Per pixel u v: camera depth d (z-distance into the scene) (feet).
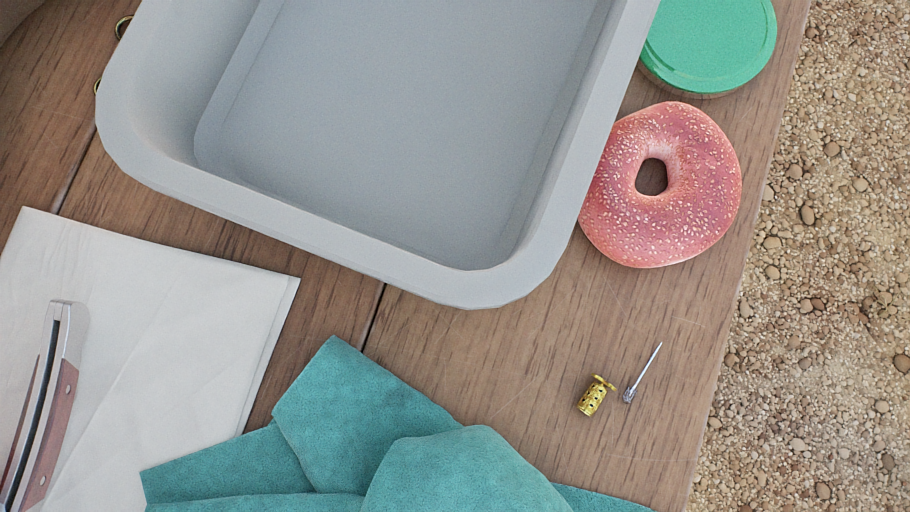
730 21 1.355
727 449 3.712
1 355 1.249
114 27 1.392
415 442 1.149
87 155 1.339
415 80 1.359
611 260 1.306
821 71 4.151
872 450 3.718
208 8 1.224
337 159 1.326
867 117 4.095
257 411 1.246
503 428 1.243
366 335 1.283
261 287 1.278
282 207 1.071
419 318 1.281
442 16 1.387
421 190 1.315
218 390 1.239
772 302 3.872
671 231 1.224
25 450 1.155
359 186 1.316
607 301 1.290
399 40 1.376
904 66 4.162
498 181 1.320
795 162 4.036
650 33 1.348
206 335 1.262
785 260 3.920
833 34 4.200
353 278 1.295
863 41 4.192
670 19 1.355
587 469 1.231
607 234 1.239
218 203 1.071
